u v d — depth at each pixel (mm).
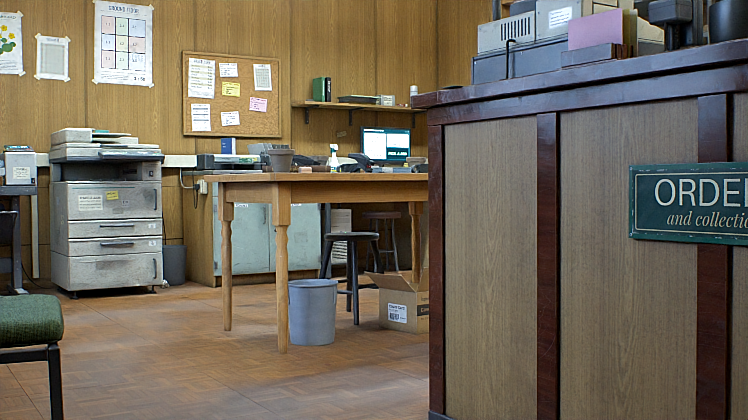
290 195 3316
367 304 4697
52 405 1452
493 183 1864
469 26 6878
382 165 6945
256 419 2388
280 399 2612
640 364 1510
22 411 2472
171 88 5978
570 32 1694
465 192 1954
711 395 1369
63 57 5556
